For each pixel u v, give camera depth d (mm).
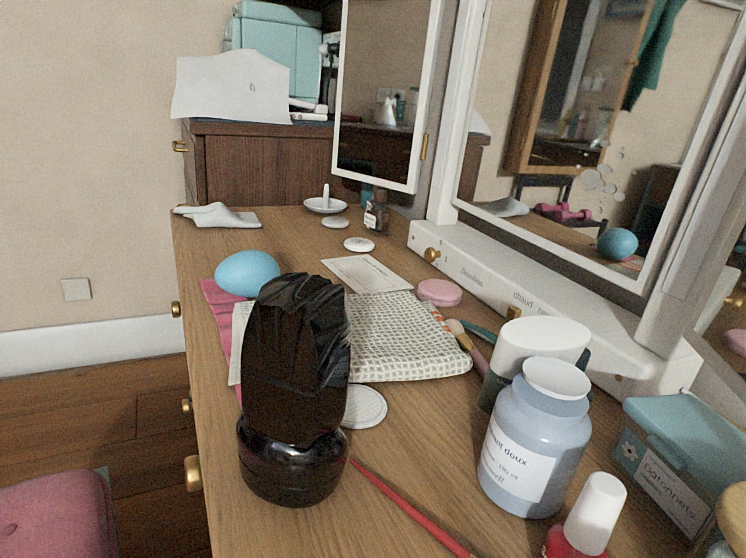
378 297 545
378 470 322
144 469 1192
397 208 1019
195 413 360
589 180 469
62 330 1487
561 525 253
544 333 300
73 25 1171
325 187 901
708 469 274
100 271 1467
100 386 1475
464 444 353
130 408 1396
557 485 280
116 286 1509
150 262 1521
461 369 426
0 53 1138
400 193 1000
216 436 337
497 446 291
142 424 1339
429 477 320
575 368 289
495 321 549
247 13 1133
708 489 272
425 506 298
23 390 1424
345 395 267
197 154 875
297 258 677
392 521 285
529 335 300
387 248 753
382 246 760
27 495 586
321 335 235
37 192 1300
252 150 909
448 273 658
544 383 272
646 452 316
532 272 577
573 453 269
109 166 1346
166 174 1421
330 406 259
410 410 385
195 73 905
